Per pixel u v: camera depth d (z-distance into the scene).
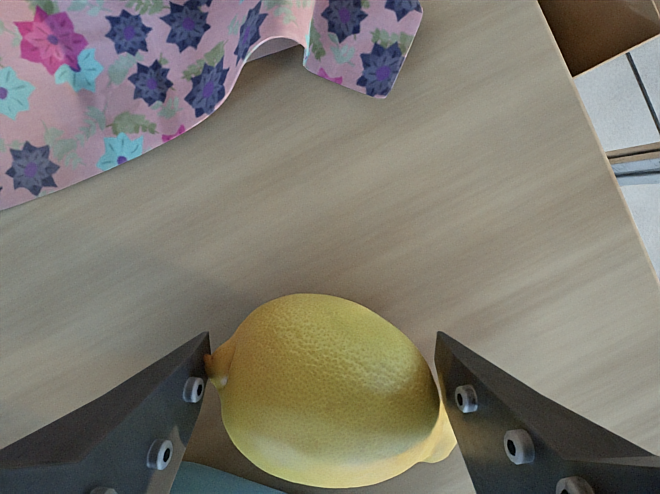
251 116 0.139
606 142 0.985
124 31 0.131
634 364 0.148
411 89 0.138
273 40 0.135
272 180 0.141
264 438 0.098
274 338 0.103
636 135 0.983
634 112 0.978
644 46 0.963
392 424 0.100
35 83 0.130
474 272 0.144
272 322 0.107
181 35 0.134
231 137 0.139
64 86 0.133
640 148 0.552
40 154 0.138
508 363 0.147
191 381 0.103
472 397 0.096
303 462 0.098
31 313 0.145
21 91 0.130
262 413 0.097
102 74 0.134
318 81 0.138
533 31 0.136
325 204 0.142
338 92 0.138
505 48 0.137
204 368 0.117
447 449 0.116
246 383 0.100
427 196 0.142
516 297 0.145
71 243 0.143
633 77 0.970
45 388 0.148
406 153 0.140
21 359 0.147
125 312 0.145
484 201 0.142
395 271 0.144
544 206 0.142
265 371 0.099
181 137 0.139
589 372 0.148
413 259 0.144
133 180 0.141
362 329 0.108
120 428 0.077
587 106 0.977
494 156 0.140
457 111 0.139
